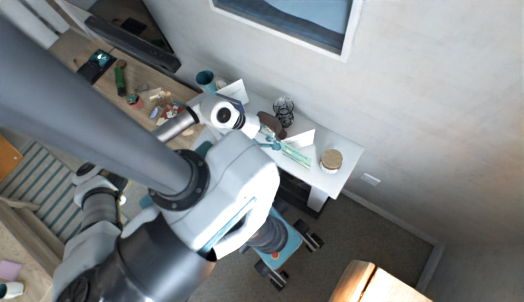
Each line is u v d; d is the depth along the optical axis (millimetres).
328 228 1672
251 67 1034
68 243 420
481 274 1079
